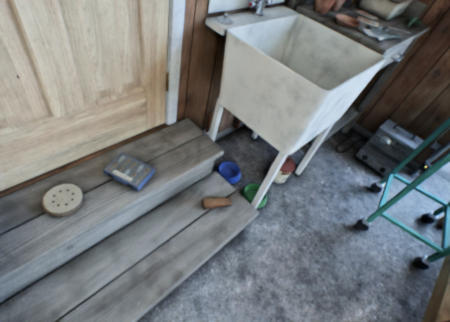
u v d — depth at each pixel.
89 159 1.103
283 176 1.622
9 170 0.898
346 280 1.333
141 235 1.107
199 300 1.146
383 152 1.826
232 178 1.579
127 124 1.145
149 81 1.074
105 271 0.989
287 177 1.657
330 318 1.198
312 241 1.447
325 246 1.441
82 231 0.895
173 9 0.922
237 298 1.181
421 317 1.279
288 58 1.453
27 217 0.891
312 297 1.245
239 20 1.100
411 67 1.768
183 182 1.240
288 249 1.388
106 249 1.043
